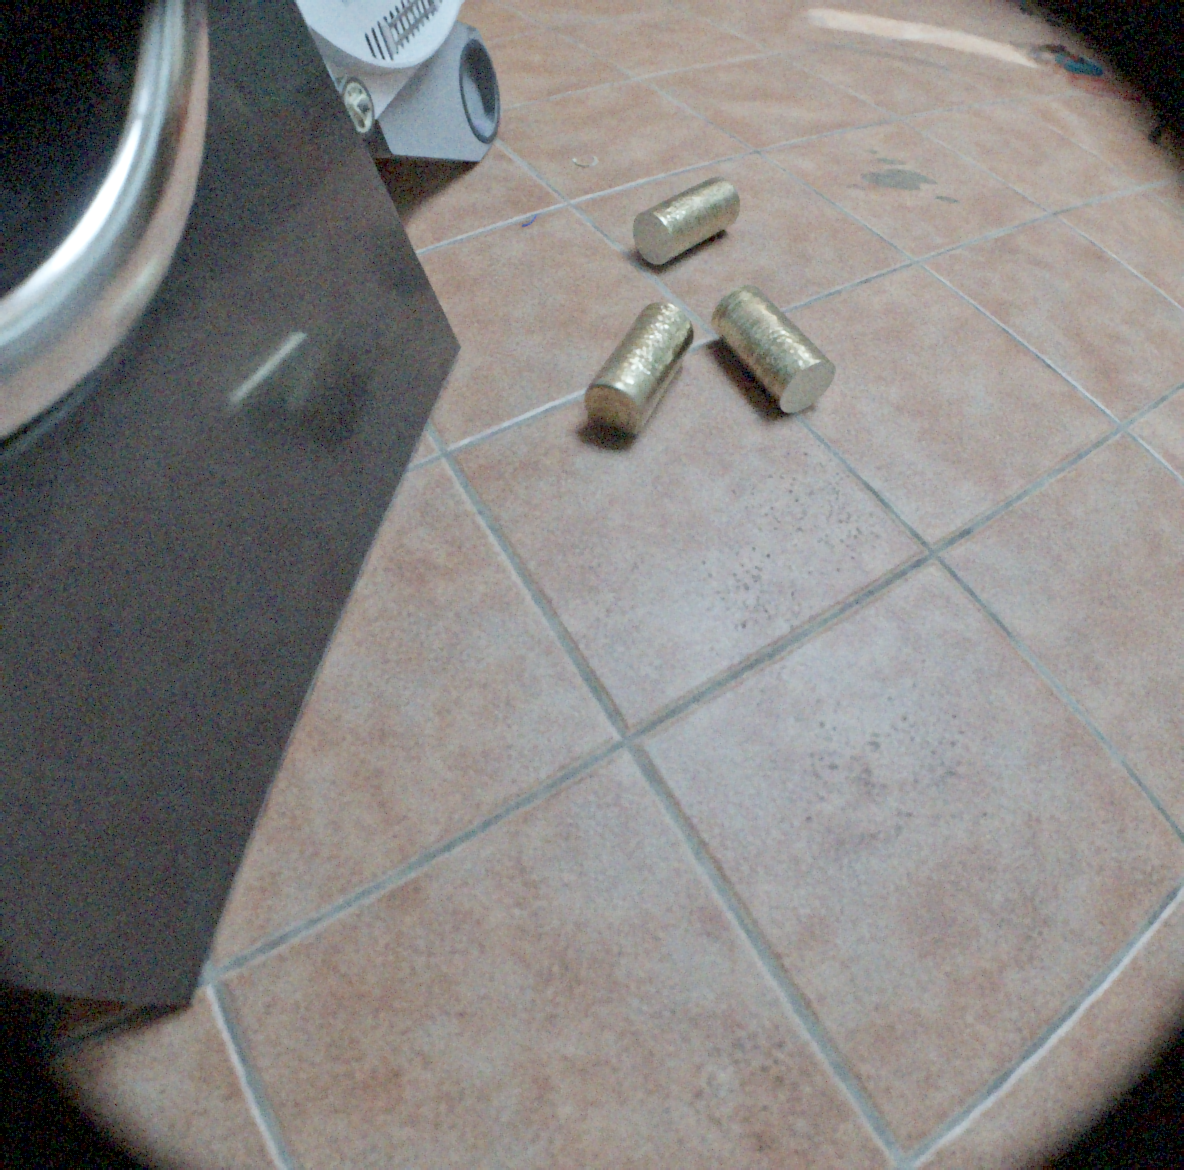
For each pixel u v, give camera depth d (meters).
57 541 0.324
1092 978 0.425
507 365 0.742
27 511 0.307
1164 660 0.557
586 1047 0.414
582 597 0.589
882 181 0.973
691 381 0.730
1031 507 0.645
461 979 0.435
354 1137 0.382
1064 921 0.448
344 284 0.539
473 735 0.524
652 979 0.436
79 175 0.313
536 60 1.213
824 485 0.656
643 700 0.540
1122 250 0.912
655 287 0.817
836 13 1.438
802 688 0.546
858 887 0.466
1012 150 1.067
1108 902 0.453
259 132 0.429
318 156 0.491
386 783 0.504
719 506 0.642
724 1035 0.418
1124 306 0.833
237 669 0.455
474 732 0.525
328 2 0.573
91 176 0.320
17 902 0.297
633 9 1.395
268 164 0.442
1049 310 0.816
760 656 0.560
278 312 0.470
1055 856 0.473
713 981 0.435
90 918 0.341
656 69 1.190
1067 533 0.629
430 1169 0.374
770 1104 0.395
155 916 0.386
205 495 0.420
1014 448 0.686
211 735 0.433
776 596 0.590
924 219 0.920
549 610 0.582
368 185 0.556
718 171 0.974
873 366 0.747
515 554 0.612
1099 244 0.915
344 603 0.567
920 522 0.633
